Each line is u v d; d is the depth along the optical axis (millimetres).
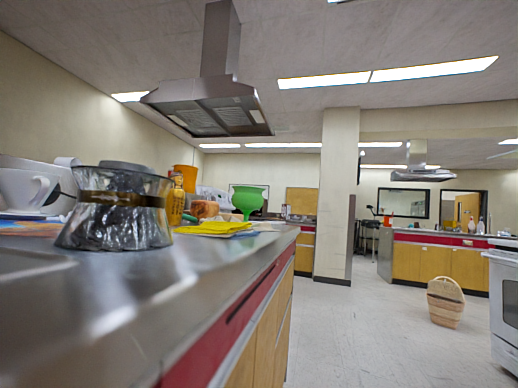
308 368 1404
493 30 1997
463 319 2393
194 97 1568
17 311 95
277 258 664
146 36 2305
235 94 1486
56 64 2929
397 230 3514
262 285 481
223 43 1819
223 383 285
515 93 2854
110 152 3719
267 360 608
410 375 1428
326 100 3268
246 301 367
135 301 111
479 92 2856
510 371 1501
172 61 2655
